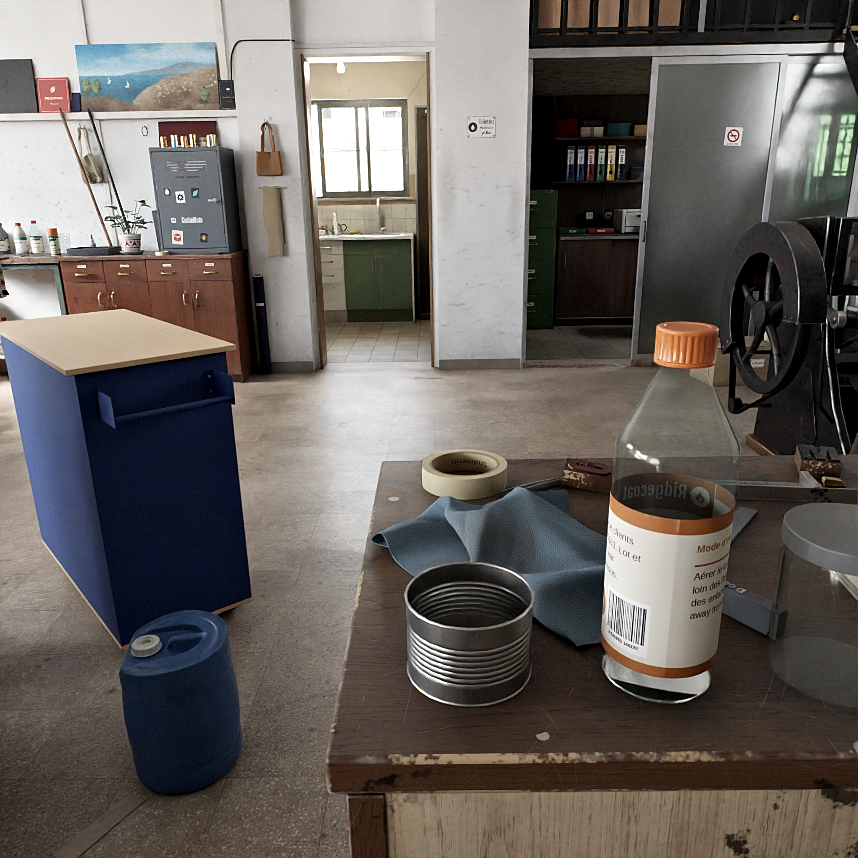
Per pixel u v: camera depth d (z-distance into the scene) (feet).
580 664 1.714
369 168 25.689
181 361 6.770
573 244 23.534
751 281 11.813
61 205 17.905
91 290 16.933
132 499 6.775
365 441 13.393
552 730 1.506
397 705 1.587
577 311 24.212
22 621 7.879
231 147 17.471
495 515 2.204
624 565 1.520
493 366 18.612
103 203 17.886
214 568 7.500
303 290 18.044
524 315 18.216
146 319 8.515
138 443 6.689
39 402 7.568
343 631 7.600
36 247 17.089
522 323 18.279
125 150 17.502
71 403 6.490
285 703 6.541
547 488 2.718
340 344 22.006
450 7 16.086
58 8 16.559
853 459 2.961
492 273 17.895
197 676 5.312
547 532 2.199
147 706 5.286
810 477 2.640
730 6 17.070
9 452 13.136
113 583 6.845
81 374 6.233
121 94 16.960
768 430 12.169
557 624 1.820
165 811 5.415
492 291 18.033
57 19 16.629
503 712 1.561
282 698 6.606
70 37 16.743
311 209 17.716
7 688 6.805
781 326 11.660
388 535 2.246
